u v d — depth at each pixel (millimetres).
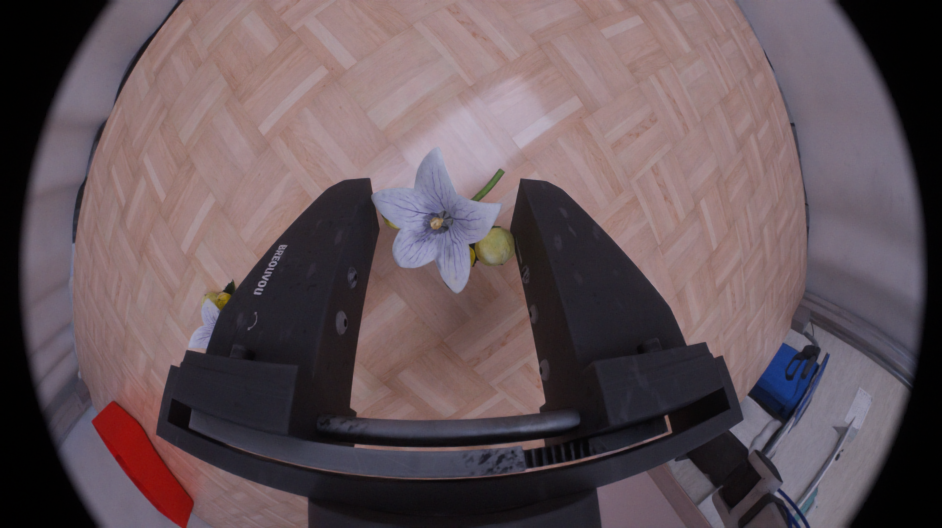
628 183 166
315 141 131
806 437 635
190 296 138
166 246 124
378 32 117
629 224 174
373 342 169
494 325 179
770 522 77
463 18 122
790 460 647
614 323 61
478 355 183
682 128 160
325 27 109
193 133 108
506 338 183
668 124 158
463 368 185
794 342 1163
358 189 88
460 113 140
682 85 150
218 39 90
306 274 64
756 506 116
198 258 133
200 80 97
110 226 98
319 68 118
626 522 168
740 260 209
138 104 79
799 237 236
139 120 85
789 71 125
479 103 140
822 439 489
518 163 153
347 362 69
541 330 78
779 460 730
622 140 157
